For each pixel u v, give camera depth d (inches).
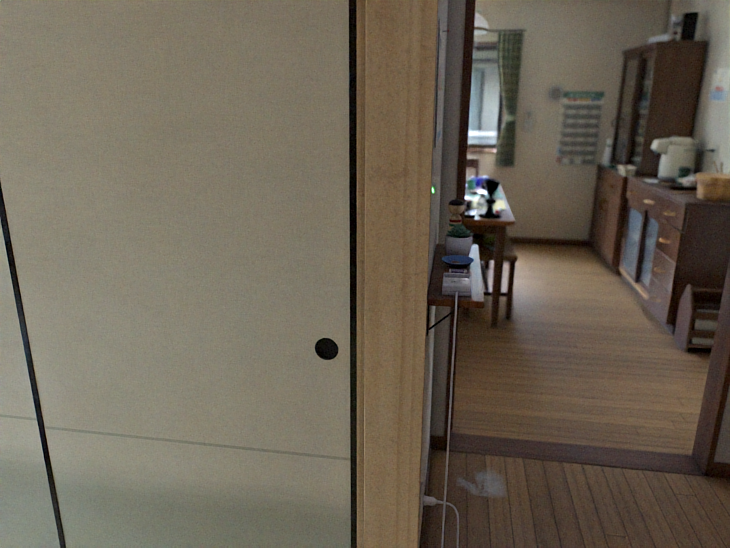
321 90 47.32
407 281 48.88
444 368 89.52
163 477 61.71
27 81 51.46
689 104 167.28
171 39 48.22
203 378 57.27
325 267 51.70
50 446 63.16
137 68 49.42
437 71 54.49
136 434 60.68
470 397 109.74
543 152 214.01
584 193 215.69
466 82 76.81
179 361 57.17
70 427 61.92
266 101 48.35
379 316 50.23
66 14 49.13
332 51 46.30
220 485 60.72
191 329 55.89
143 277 55.15
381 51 43.97
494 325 142.71
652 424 100.74
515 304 158.88
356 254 50.77
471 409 105.53
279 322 54.05
